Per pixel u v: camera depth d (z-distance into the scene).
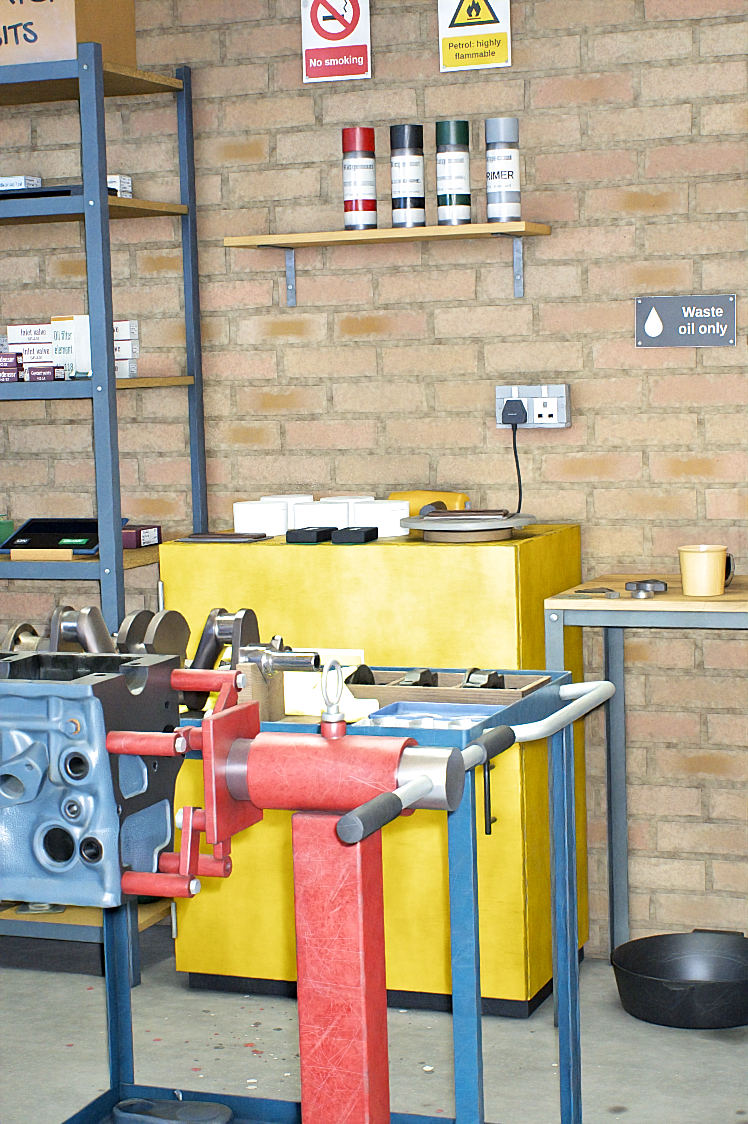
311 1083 1.997
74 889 2.019
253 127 4.432
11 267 4.672
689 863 4.252
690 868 4.252
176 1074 3.714
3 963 4.438
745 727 4.182
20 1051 3.865
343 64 4.339
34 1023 4.027
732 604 3.714
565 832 2.831
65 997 4.186
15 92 4.405
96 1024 4.009
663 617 3.766
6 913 4.379
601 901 4.326
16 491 4.726
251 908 4.111
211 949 4.152
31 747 1.999
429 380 4.349
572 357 4.234
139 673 2.068
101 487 4.148
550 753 3.862
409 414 4.372
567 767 2.830
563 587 4.139
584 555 4.265
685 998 3.858
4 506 4.740
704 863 4.242
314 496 4.466
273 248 4.349
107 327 4.119
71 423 4.659
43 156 4.616
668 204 4.133
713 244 4.110
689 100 4.100
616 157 4.161
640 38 4.121
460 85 4.260
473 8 4.228
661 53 4.109
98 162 4.080
